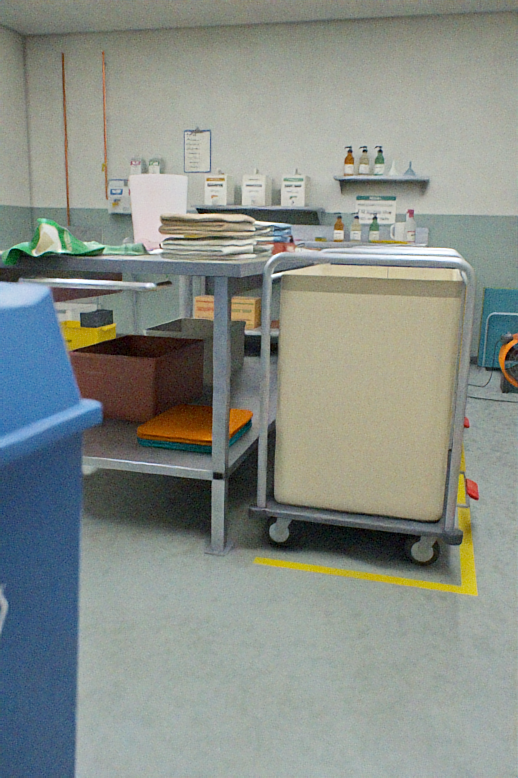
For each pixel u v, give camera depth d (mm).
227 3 4713
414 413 1881
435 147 5010
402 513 1950
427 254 2492
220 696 1413
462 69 4864
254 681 1463
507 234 5005
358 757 1258
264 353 1915
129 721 1335
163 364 2489
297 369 1940
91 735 1295
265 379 1931
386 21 4926
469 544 2144
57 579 886
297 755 1259
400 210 5159
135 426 2440
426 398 1865
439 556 2059
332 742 1293
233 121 5339
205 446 2162
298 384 1948
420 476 1912
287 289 1908
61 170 5781
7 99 5488
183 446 2183
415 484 1920
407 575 1938
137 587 1835
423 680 1481
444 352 1836
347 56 5038
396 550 2091
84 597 1779
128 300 5865
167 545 2085
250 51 5203
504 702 1418
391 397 1888
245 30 5182
